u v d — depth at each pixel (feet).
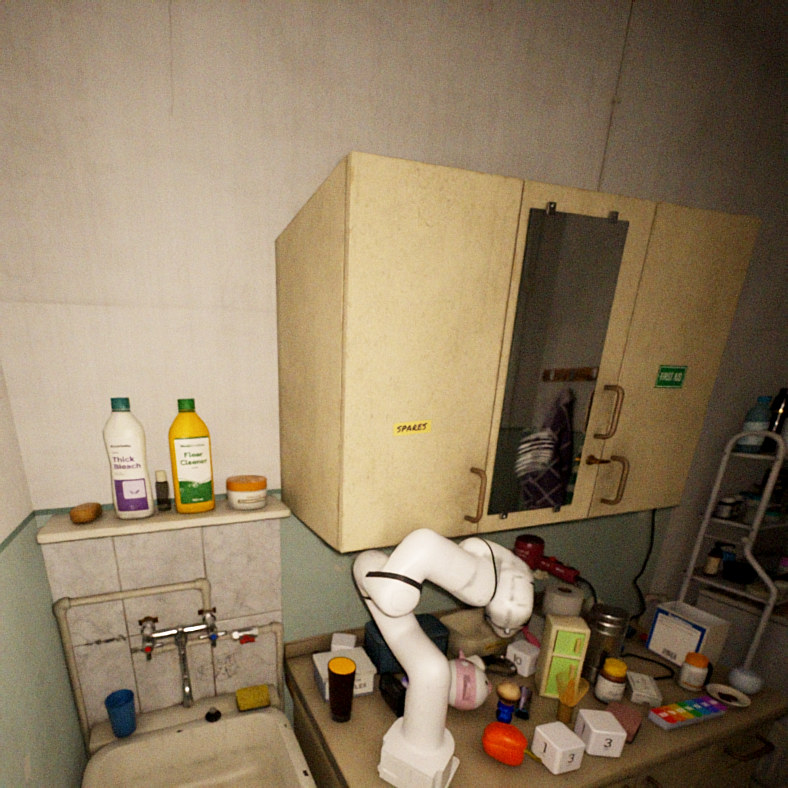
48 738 2.748
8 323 2.636
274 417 3.339
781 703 3.361
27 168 2.448
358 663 3.522
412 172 1.942
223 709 3.744
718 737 3.099
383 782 2.742
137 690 3.655
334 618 4.116
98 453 3.020
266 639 3.908
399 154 3.048
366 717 3.284
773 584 4.726
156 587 3.364
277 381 3.262
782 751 4.585
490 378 2.405
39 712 2.637
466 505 2.627
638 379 2.760
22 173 2.448
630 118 3.521
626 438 2.888
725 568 5.331
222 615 3.688
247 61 2.617
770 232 4.384
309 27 2.663
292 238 2.623
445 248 2.097
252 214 2.873
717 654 3.706
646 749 2.958
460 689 3.170
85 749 3.595
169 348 2.960
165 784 3.542
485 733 2.899
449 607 4.555
